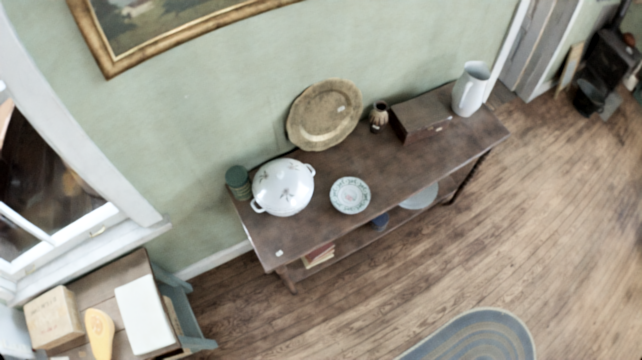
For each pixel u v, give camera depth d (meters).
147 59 0.661
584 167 2.143
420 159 1.274
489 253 1.847
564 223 1.912
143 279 1.170
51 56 0.502
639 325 1.391
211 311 1.707
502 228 1.925
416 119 1.259
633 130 2.375
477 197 2.041
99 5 0.491
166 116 0.858
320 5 0.824
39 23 0.423
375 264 1.847
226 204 1.395
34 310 0.958
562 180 2.088
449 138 1.324
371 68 1.158
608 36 2.024
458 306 1.697
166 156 0.980
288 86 1.028
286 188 1.043
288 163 1.097
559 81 2.365
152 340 1.045
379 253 1.879
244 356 1.581
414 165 1.261
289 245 1.112
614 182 2.061
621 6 1.790
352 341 1.628
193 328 1.473
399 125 1.276
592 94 2.353
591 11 1.747
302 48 0.926
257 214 1.169
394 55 1.158
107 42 0.568
